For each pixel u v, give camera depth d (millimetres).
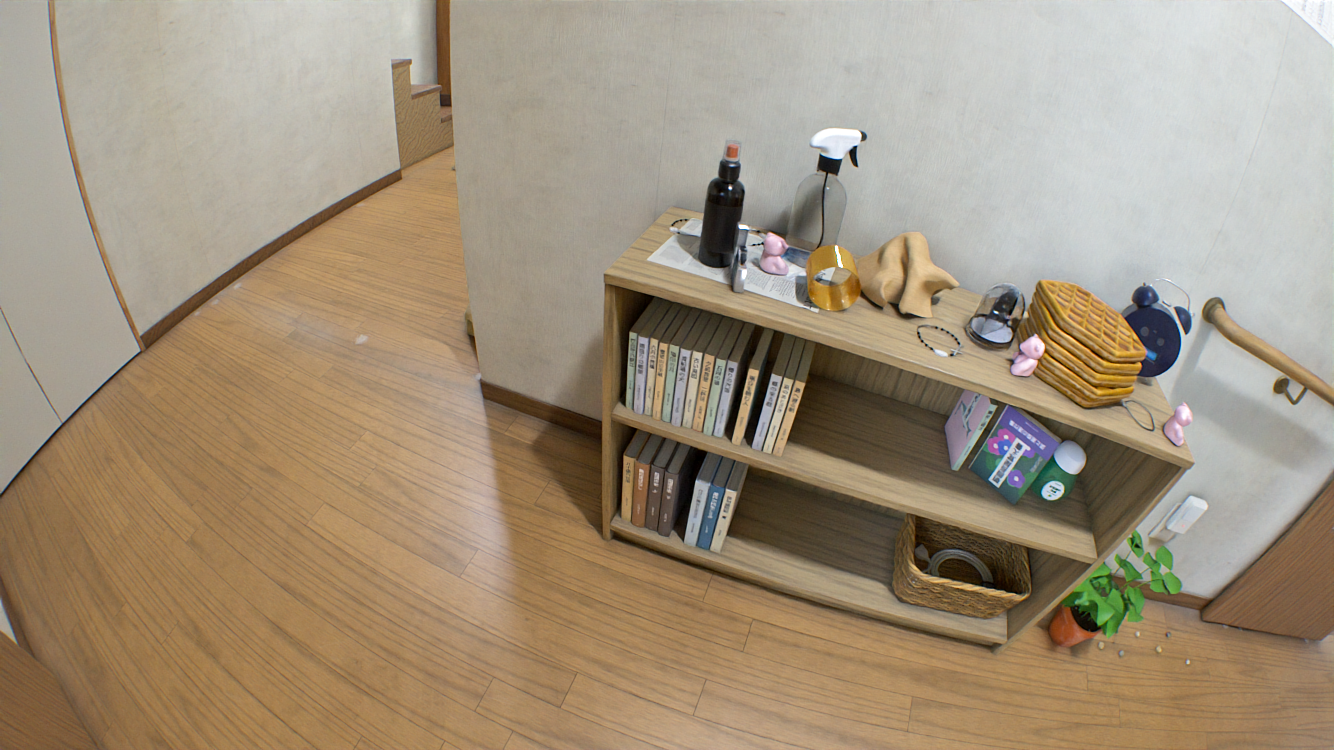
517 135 895
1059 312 603
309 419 1232
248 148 1524
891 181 752
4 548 622
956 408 887
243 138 1482
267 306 1572
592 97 813
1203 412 743
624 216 936
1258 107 423
